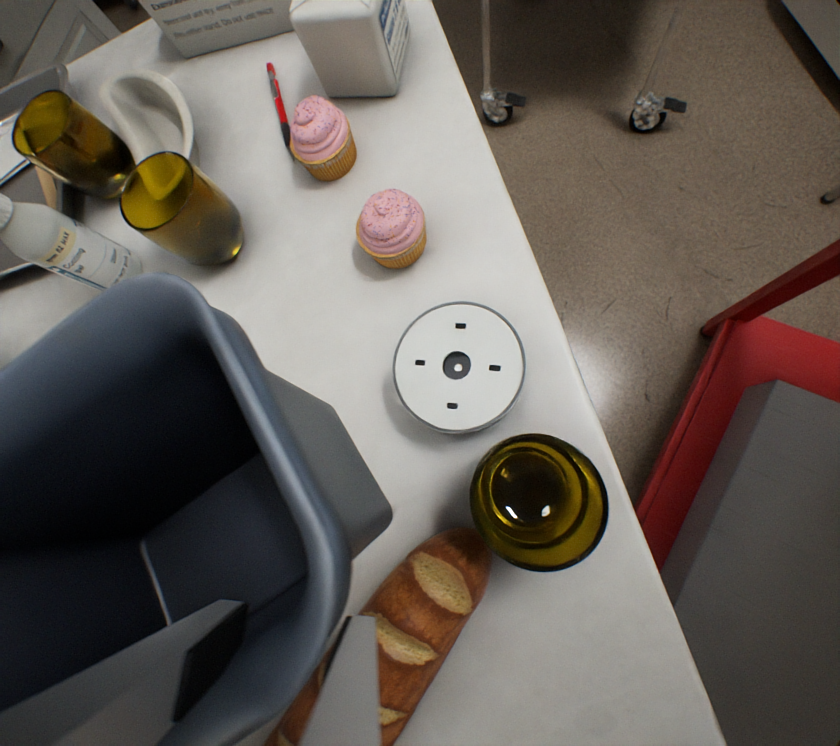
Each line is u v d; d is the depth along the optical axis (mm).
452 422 285
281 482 102
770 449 729
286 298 384
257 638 111
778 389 744
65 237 355
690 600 715
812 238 1002
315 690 272
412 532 318
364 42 345
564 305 1112
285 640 99
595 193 1150
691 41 1169
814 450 714
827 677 653
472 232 353
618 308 1078
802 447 719
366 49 351
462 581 263
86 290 447
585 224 1140
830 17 949
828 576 677
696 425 851
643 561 278
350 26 333
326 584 91
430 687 294
